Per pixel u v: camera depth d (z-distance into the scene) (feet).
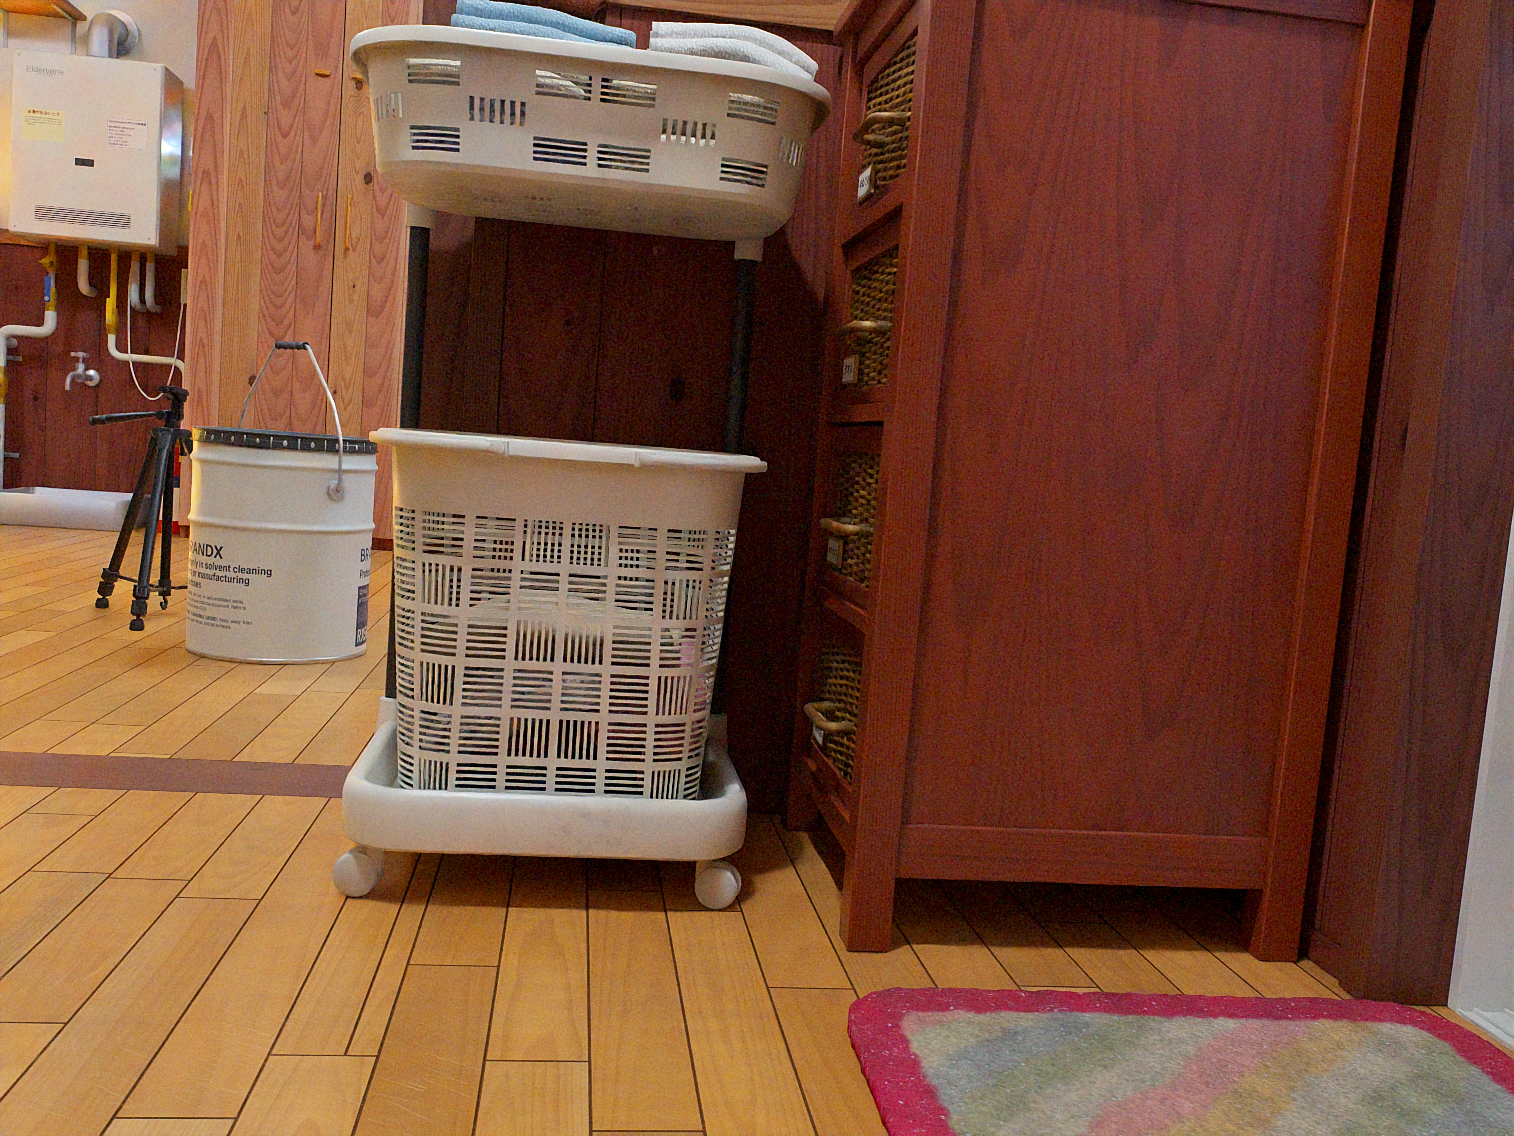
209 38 13.334
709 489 3.964
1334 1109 3.052
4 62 14.550
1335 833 4.033
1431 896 3.773
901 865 3.884
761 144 3.930
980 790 3.914
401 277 13.829
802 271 5.050
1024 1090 3.022
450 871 4.293
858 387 4.600
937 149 3.659
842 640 4.480
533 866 4.405
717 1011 3.398
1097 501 3.871
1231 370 3.885
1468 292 3.596
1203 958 4.048
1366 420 4.014
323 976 3.422
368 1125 2.723
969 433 3.796
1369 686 3.912
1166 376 3.860
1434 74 3.797
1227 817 4.033
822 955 3.830
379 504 14.038
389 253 13.787
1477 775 3.753
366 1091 2.864
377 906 3.937
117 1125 2.649
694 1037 3.240
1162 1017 3.496
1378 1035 3.489
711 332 5.026
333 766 5.443
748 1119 2.868
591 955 3.696
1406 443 3.749
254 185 13.537
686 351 5.021
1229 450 3.910
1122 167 3.777
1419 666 3.693
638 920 3.990
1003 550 3.847
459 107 3.776
